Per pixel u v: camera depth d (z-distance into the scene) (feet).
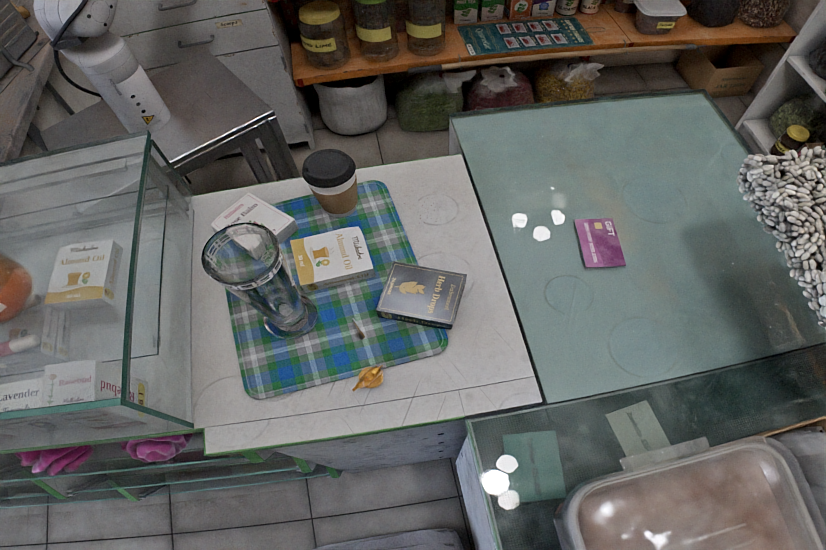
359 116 6.260
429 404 1.926
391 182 2.465
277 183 2.490
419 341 2.039
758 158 1.613
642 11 5.395
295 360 2.015
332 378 1.973
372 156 6.475
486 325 2.079
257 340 2.062
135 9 4.181
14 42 3.210
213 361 2.037
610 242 2.253
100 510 4.409
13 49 3.218
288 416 1.926
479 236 2.294
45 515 4.374
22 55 3.359
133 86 2.751
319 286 2.136
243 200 2.317
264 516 4.389
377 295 2.147
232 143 3.144
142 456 2.263
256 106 3.154
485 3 5.648
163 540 4.277
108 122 3.165
